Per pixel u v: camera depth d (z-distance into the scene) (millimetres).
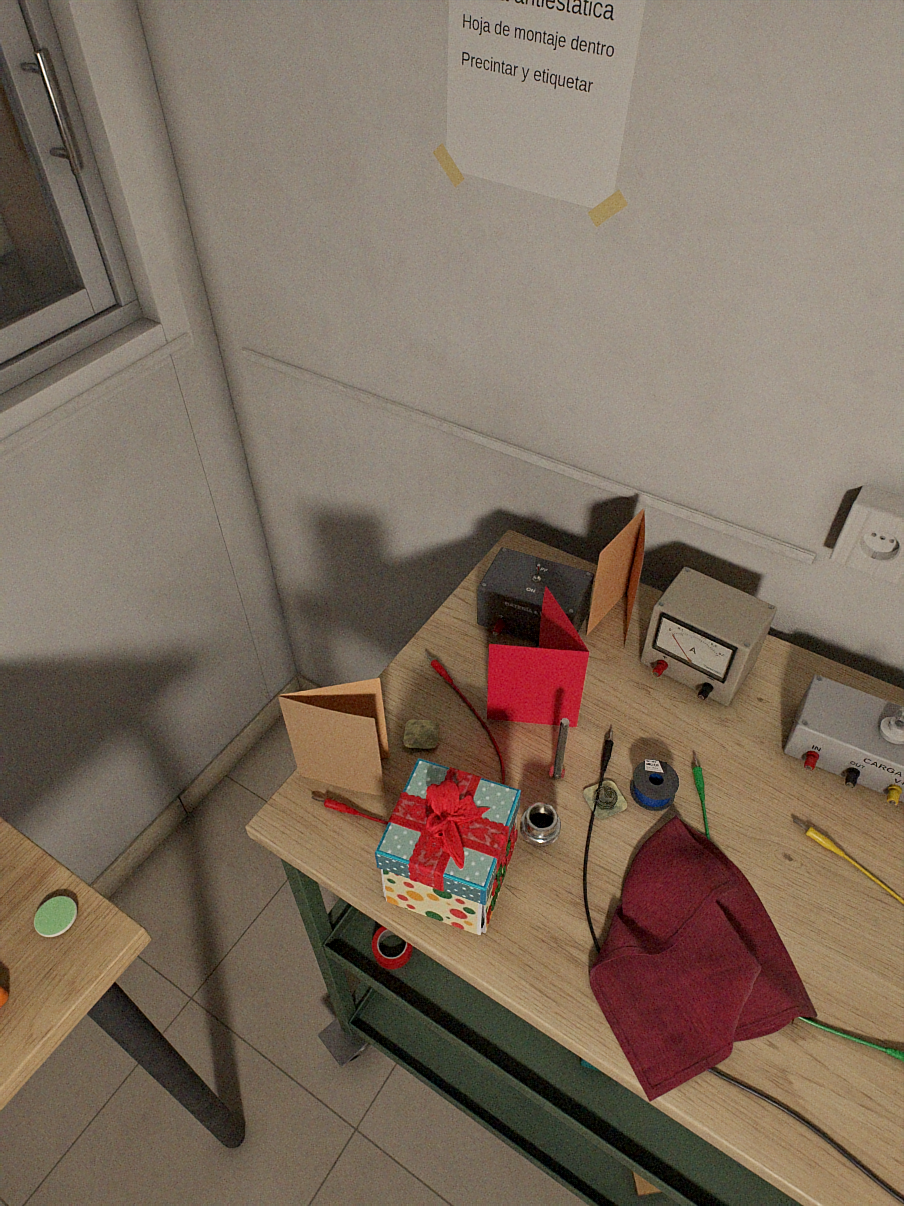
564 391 1052
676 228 845
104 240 1175
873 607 998
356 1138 1414
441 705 1003
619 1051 736
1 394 1134
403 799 794
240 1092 1465
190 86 1077
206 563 1578
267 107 1031
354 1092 1463
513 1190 1360
